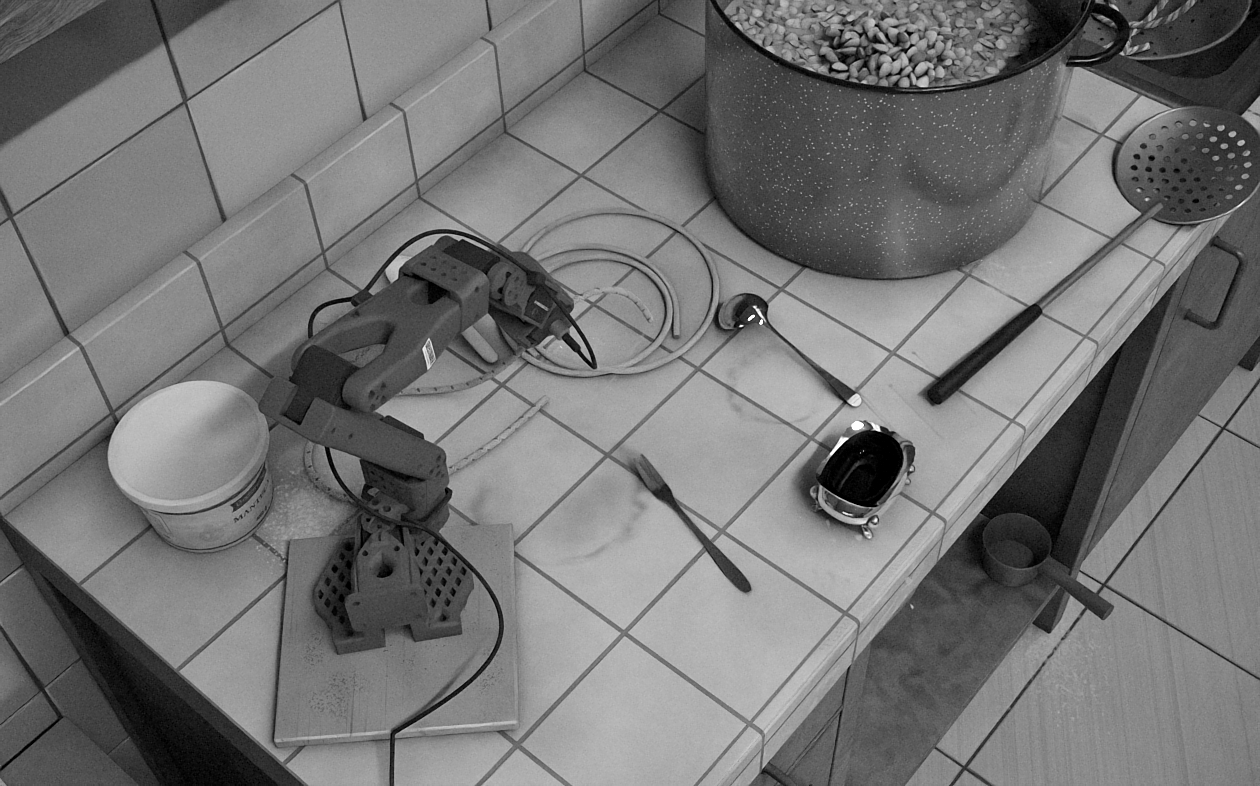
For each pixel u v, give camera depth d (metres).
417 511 1.083
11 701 1.321
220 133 1.176
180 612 1.105
